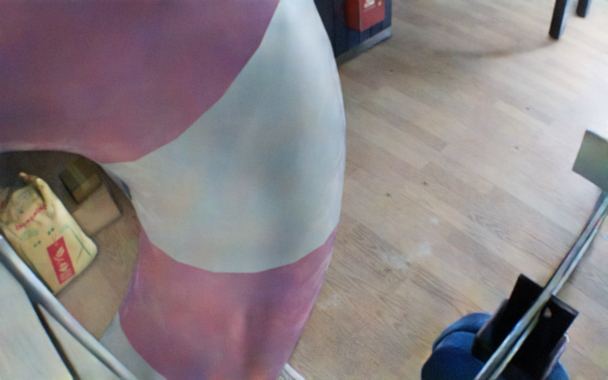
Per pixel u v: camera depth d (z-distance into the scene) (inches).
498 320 9.13
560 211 100.52
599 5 161.19
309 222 14.93
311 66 11.58
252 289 15.31
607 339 82.90
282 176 12.64
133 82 7.73
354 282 90.69
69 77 6.59
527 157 109.82
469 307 87.54
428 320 86.11
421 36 140.12
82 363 6.77
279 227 14.07
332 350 82.75
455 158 109.29
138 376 16.27
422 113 118.37
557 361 9.56
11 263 5.93
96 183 92.71
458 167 107.66
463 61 132.31
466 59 132.97
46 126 7.26
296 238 14.83
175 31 7.66
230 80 9.42
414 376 79.96
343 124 15.28
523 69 130.94
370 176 106.02
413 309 87.41
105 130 8.43
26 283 6.33
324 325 85.54
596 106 122.24
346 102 120.93
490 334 8.96
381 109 119.22
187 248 13.99
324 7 111.99
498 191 103.63
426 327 85.31
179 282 15.16
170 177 10.99
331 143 14.00
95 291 88.60
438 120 116.87
